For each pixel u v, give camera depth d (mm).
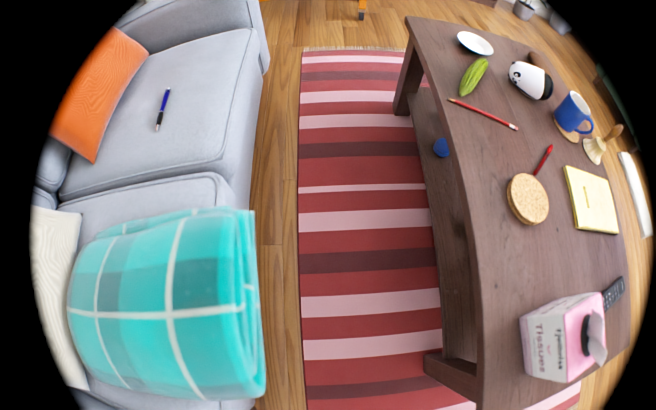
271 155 959
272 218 901
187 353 292
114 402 356
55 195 494
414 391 765
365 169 944
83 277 310
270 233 888
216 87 528
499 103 526
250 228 430
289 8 1239
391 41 1149
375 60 1093
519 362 388
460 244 740
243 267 391
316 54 1098
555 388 369
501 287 422
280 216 903
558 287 422
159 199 454
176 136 490
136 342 284
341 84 1045
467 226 467
